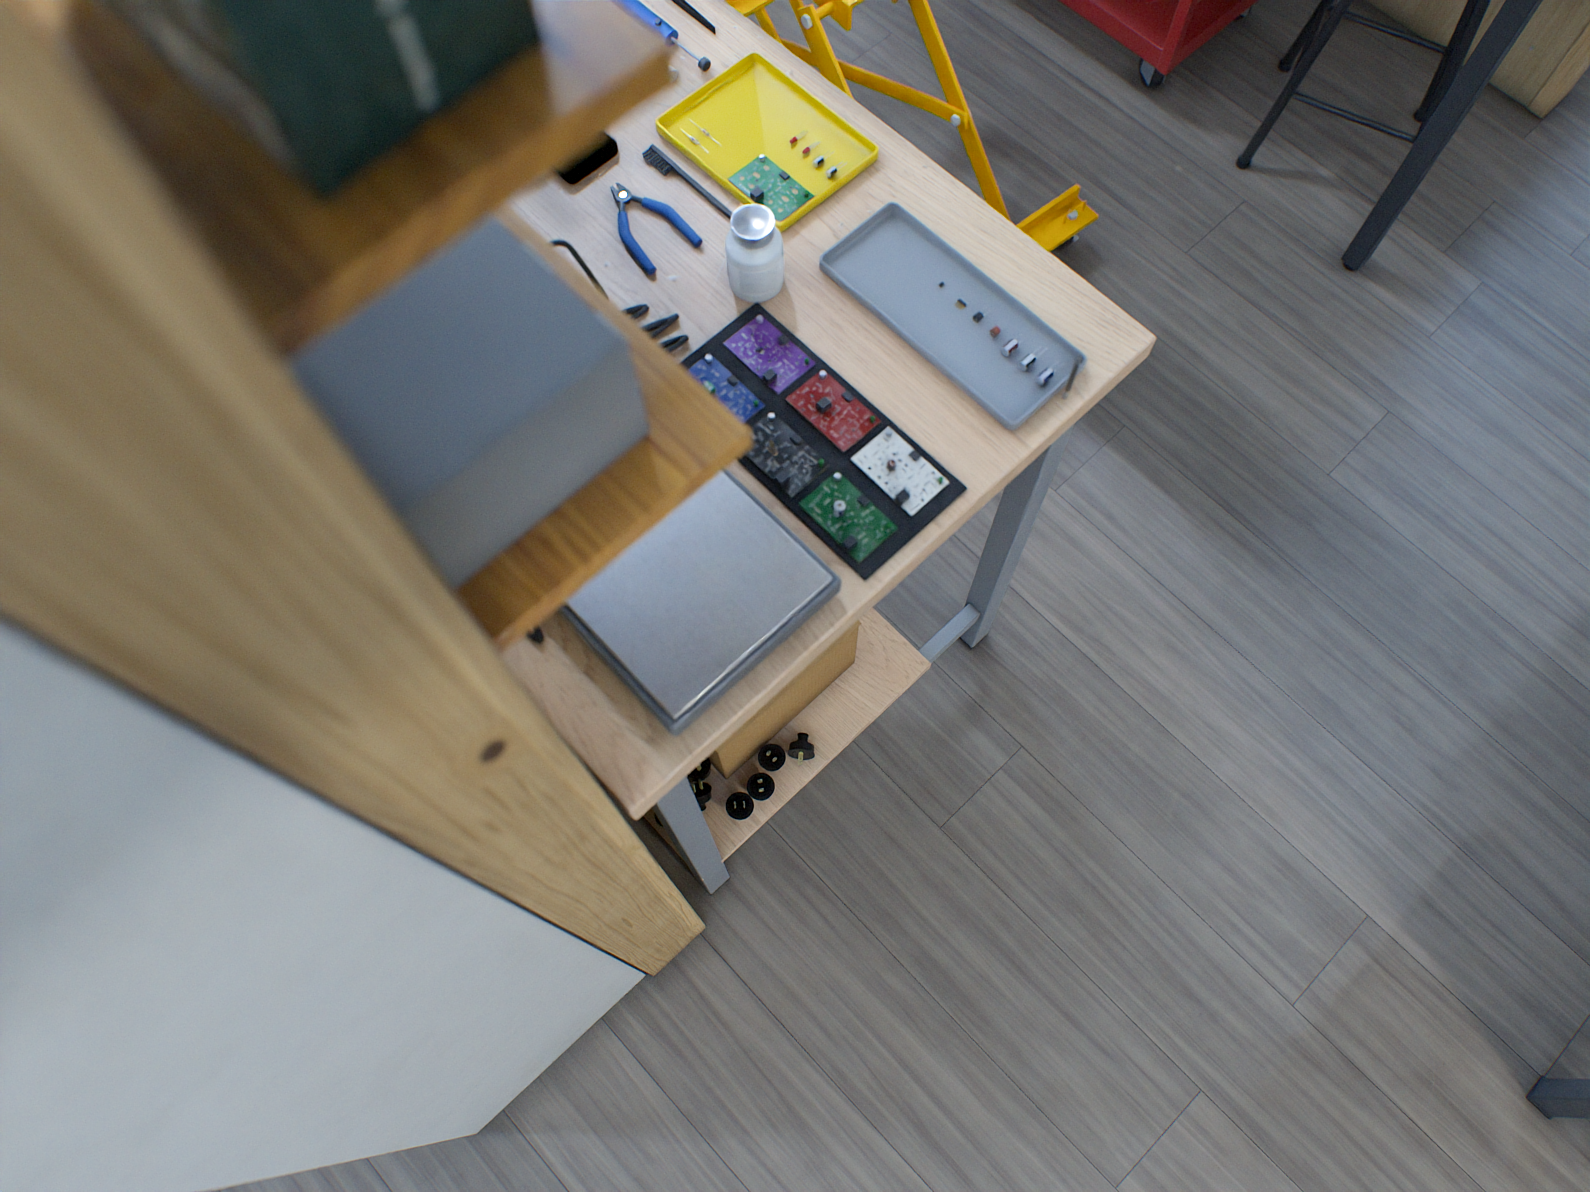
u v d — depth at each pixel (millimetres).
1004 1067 1705
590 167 1236
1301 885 1797
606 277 1196
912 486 1095
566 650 1045
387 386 596
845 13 1878
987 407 1121
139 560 355
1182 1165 1651
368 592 461
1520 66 2332
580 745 1013
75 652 364
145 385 310
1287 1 2497
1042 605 1976
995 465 1110
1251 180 2311
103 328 288
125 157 261
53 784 416
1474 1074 1688
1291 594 1978
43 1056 554
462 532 620
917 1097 1691
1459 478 2057
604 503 676
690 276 1195
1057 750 1882
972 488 1101
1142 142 2349
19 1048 531
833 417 1123
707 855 1543
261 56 330
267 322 368
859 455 1106
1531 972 1741
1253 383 2134
